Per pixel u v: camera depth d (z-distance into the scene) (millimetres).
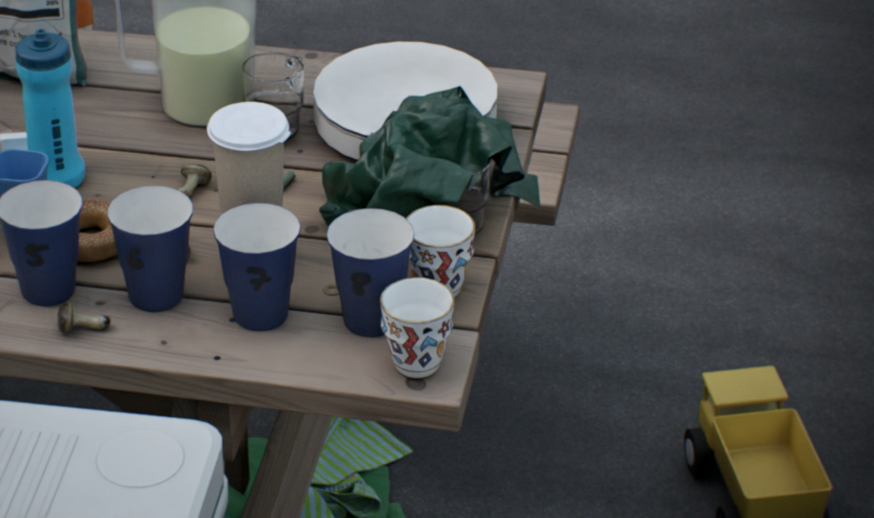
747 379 3517
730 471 3400
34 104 2841
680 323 3882
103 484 2393
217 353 2644
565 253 4047
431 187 2723
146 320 2696
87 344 2662
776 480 3447
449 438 3658
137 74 3132
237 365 2626
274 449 3043
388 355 2635
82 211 2824
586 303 3931
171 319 2697
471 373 2633
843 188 4189
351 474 3567
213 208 2875
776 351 3817
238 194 2690
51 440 2449
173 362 2632
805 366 3784
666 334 3859
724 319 3888
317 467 3586
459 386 2588
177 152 2978
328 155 2965
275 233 2681
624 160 4276
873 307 3906
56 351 2653
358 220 2659
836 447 3622
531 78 3104
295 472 3063
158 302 2698
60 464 2418
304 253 2796
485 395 3741
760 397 3483
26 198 2720
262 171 2673
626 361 3804
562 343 3845
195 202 2887
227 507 3497
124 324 2691
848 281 3966
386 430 3670
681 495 3540
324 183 2863
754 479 3450
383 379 2600
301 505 3129
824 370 3774
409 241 2630
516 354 3824
